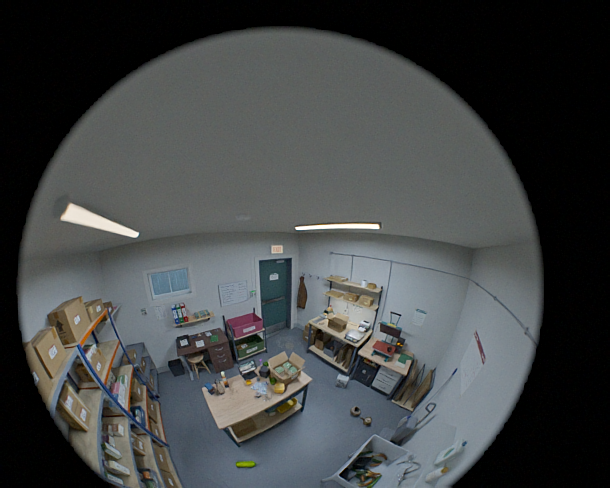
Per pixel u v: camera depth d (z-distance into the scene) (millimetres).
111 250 1447
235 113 136
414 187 330
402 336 2100
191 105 86
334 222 1563
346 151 256
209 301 2831
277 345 3669
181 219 1004
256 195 678
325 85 68
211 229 2026
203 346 2402
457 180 147
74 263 622
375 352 2157
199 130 160
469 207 221
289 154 304
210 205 768
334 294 2934
